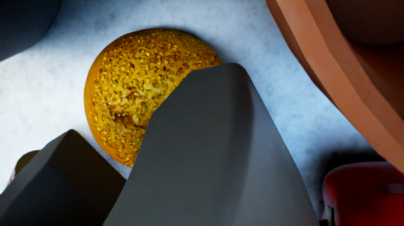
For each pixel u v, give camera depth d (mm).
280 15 58
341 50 52
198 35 175
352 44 138
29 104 196
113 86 151
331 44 51
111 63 153
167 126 78
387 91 78
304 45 53
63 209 103
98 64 159
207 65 153
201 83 92
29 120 199
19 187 96
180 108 84
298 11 51
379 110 53
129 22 177
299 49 56
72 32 182
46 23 171
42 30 173
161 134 76
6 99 197
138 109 150
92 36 181
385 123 53
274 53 172
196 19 173
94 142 197
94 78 158
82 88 189
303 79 173
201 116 75
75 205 107
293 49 68
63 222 102
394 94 78
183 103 86
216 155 60
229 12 170
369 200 132
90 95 161
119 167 199
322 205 189
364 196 135
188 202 54
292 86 175
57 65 188
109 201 124
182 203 54
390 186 136
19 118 199
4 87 196
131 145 156
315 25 50
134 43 154
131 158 163
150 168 66
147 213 56
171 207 55
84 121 194
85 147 127
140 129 153
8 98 197
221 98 79
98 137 166
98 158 132
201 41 162
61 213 102
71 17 180
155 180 63
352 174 152
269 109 180
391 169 148
